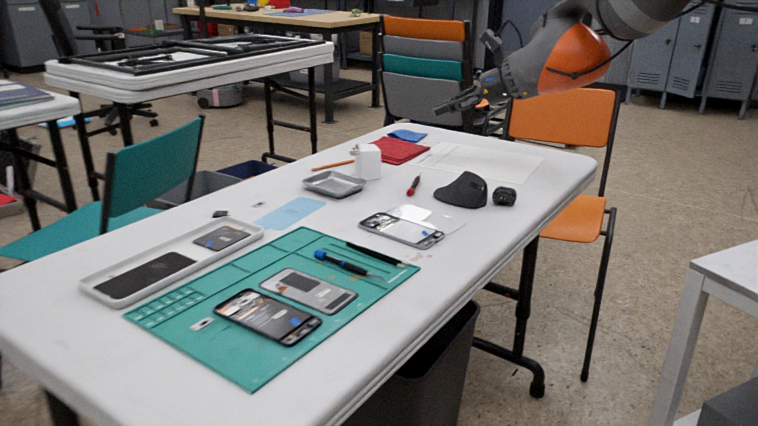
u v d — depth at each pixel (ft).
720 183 11.010
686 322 3.841
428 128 5.525
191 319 2.589
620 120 15.221
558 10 3.789
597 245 8.610
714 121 15.161
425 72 7.086
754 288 3.424
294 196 3.940
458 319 5.042
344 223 3.547
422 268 3.041
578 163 4.611
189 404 2.113
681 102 17.129
